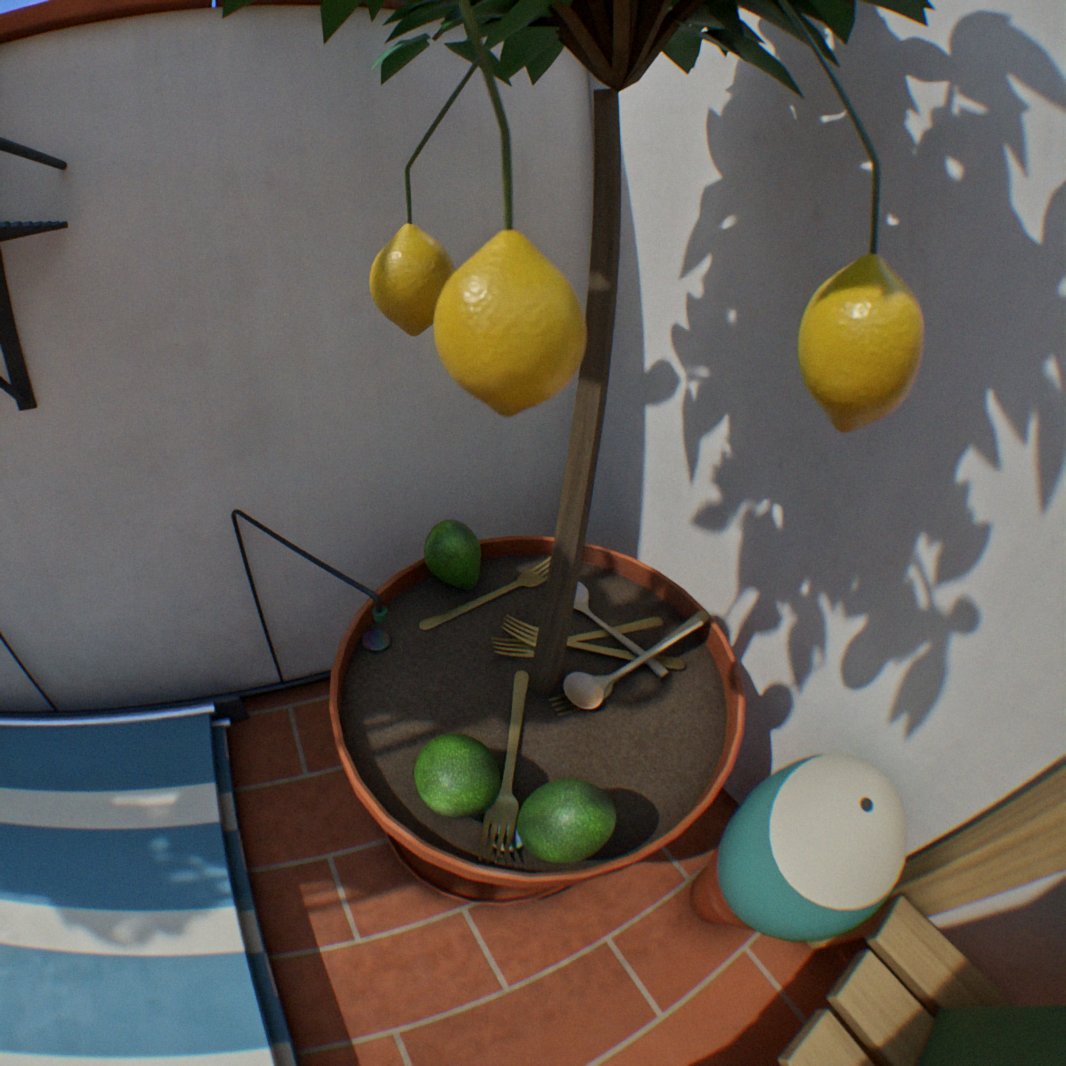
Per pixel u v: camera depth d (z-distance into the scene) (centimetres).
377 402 59.2
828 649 29.3
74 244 42.8
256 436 55.5
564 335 14.2
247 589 61.7
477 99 51.4
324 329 54.3
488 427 66.0
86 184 41.4
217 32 40.7
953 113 13.8
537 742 31.5
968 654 13.0
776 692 34.8
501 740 32.3
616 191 23.6
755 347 40.2
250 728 62.4
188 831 38.3
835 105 24.9
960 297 17.4
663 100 44.4
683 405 51.2
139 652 59.5
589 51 20.8
